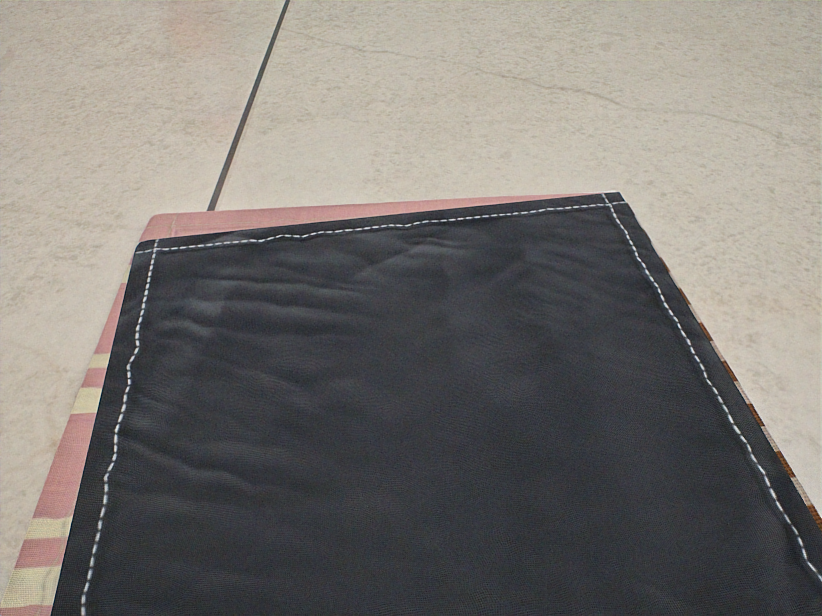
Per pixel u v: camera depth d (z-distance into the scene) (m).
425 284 0.196
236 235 0.215
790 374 0.174
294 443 0.159
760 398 0.169
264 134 0.266
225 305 0.192
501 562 0.137
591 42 0.316
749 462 0.151
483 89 0.286
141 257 0.209
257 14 0.352
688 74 0.291
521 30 0.327
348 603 0.132
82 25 0.351
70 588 0.136
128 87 0.299
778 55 0.301
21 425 0.170
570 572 0.135
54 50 0.330
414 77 0.296
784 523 0.141
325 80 0.297
